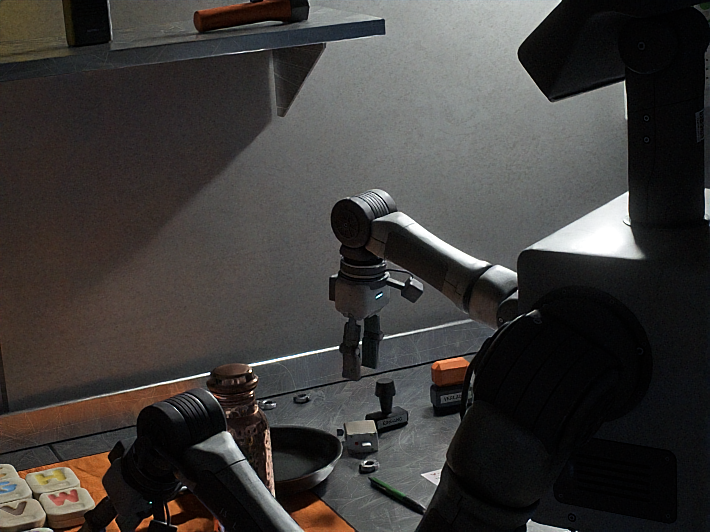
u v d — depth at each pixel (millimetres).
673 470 1361
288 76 2325
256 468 1795
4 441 2295
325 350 2485
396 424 2302
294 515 2025
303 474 2143
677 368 1335
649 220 1433
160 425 1561
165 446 1558
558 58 1384
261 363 2443
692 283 1307
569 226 1463
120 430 2363
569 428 1266
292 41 2123
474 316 1997
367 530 1969
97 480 2179
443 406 2350
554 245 1400
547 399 1265
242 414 1785
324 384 2497
